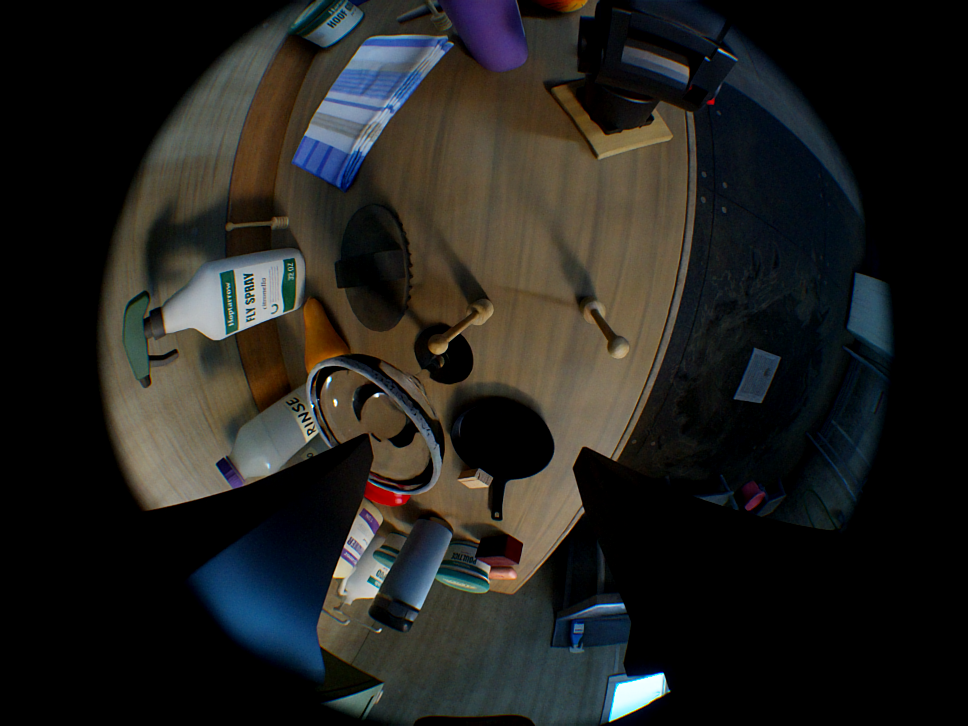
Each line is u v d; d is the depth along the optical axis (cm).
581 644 56.2
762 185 56.9
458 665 46.9
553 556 124.8
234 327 18.2
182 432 13.7
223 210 17.4
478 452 31.1
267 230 26.5
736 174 61.9
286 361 36.1
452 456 32.8
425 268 24.2
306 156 20.1
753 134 45.0
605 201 18.4
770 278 73.4
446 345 14.6
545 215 20.1
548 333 23.8
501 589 56.5
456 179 20.4
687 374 104.8
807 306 65.6
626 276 20.3
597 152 16.0
